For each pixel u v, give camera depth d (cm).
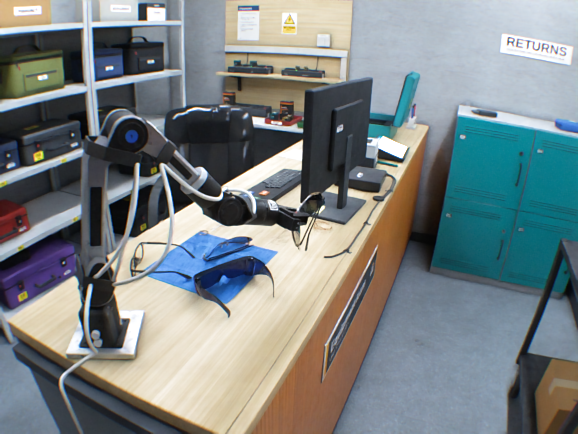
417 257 300.4
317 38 288.2
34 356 74.8
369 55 284.1
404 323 230.1
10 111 215.9
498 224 248.8
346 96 124.9
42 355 75.4
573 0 216.1
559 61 235.1
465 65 261.9
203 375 71.0
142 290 93.6
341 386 145.7
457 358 203.2
